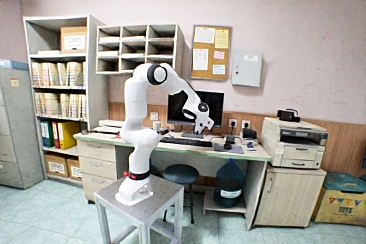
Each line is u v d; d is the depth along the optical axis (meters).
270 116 1.670
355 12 1.370
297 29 1.469
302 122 1.446
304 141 1.333
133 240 1.176
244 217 1.527
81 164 1.381
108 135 1.395
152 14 1.600
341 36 1.427
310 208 1.282
